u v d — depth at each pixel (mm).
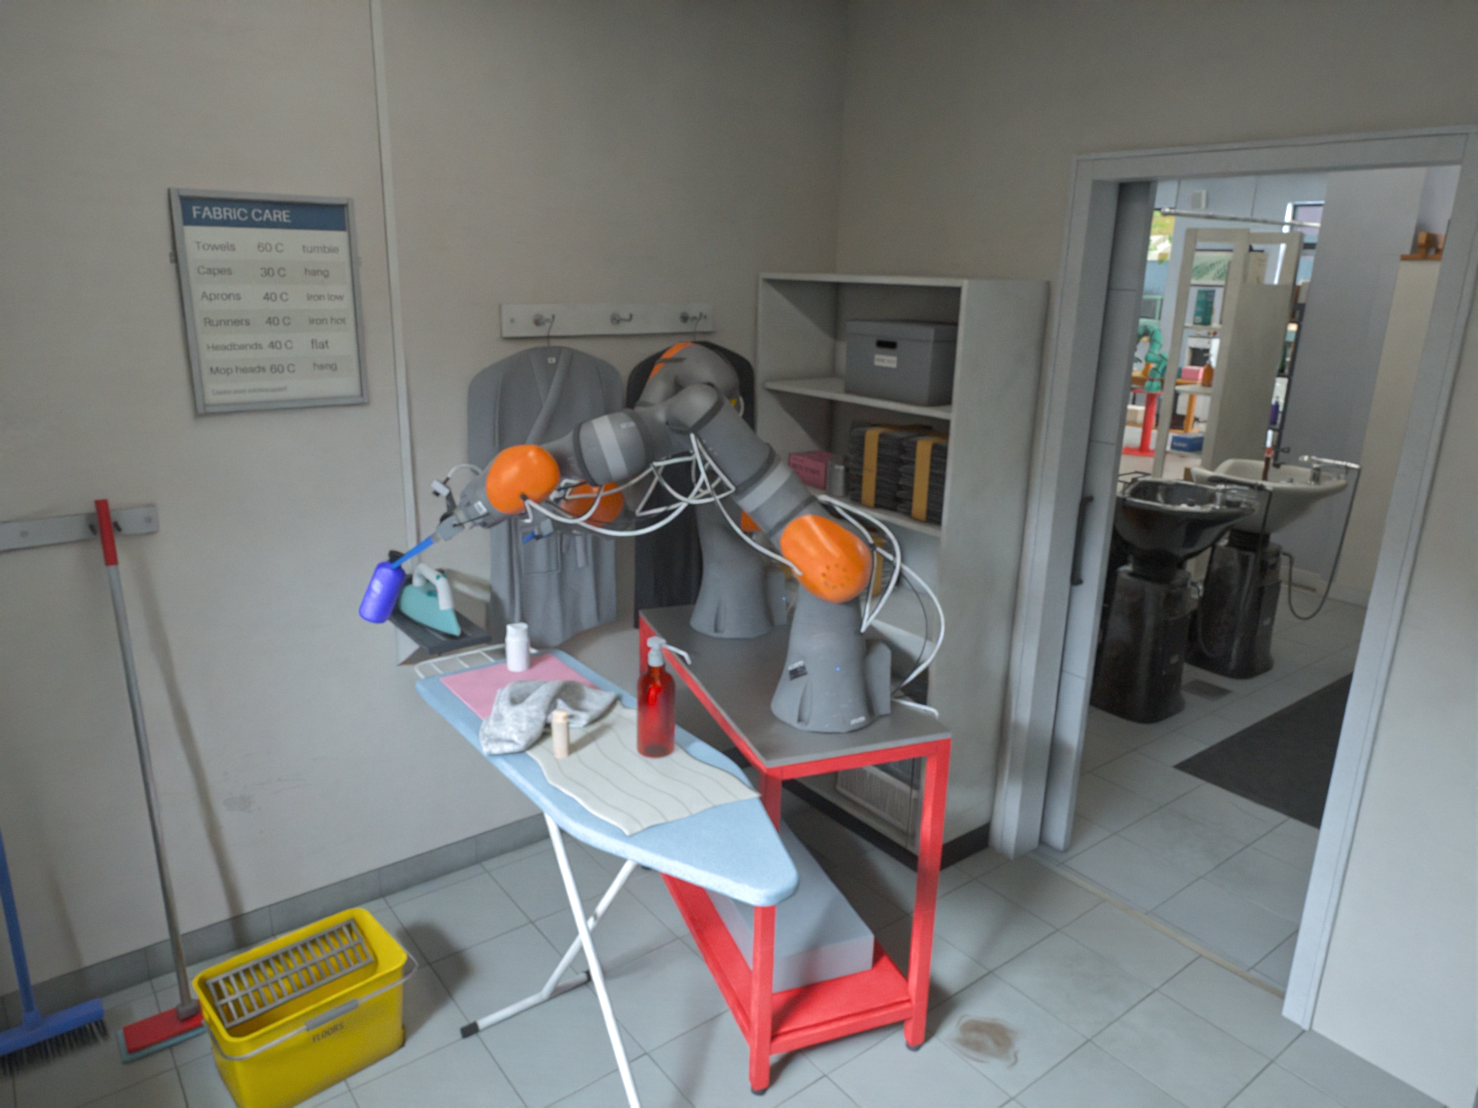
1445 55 2002
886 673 2240
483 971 2652
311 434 2524
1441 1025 2278
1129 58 2517
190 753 2526
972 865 3173
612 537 2388
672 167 2973
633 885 3032
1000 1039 2459
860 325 2966
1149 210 2696
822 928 2460
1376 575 2232
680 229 3040
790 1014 2316
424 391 2674
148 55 2138
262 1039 2109
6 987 2394
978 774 3136
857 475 3084
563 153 2756
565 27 2677
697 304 3119
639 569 3145
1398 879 2304
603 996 2107
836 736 2147
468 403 2675
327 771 2758
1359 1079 2364
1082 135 2650
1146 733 4108
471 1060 2358
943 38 2955
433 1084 2287
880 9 3127
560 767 1932
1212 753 3938
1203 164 2398
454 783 3011
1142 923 2910
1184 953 2786
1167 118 2464
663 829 1732
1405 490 2161
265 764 2648
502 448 2749
